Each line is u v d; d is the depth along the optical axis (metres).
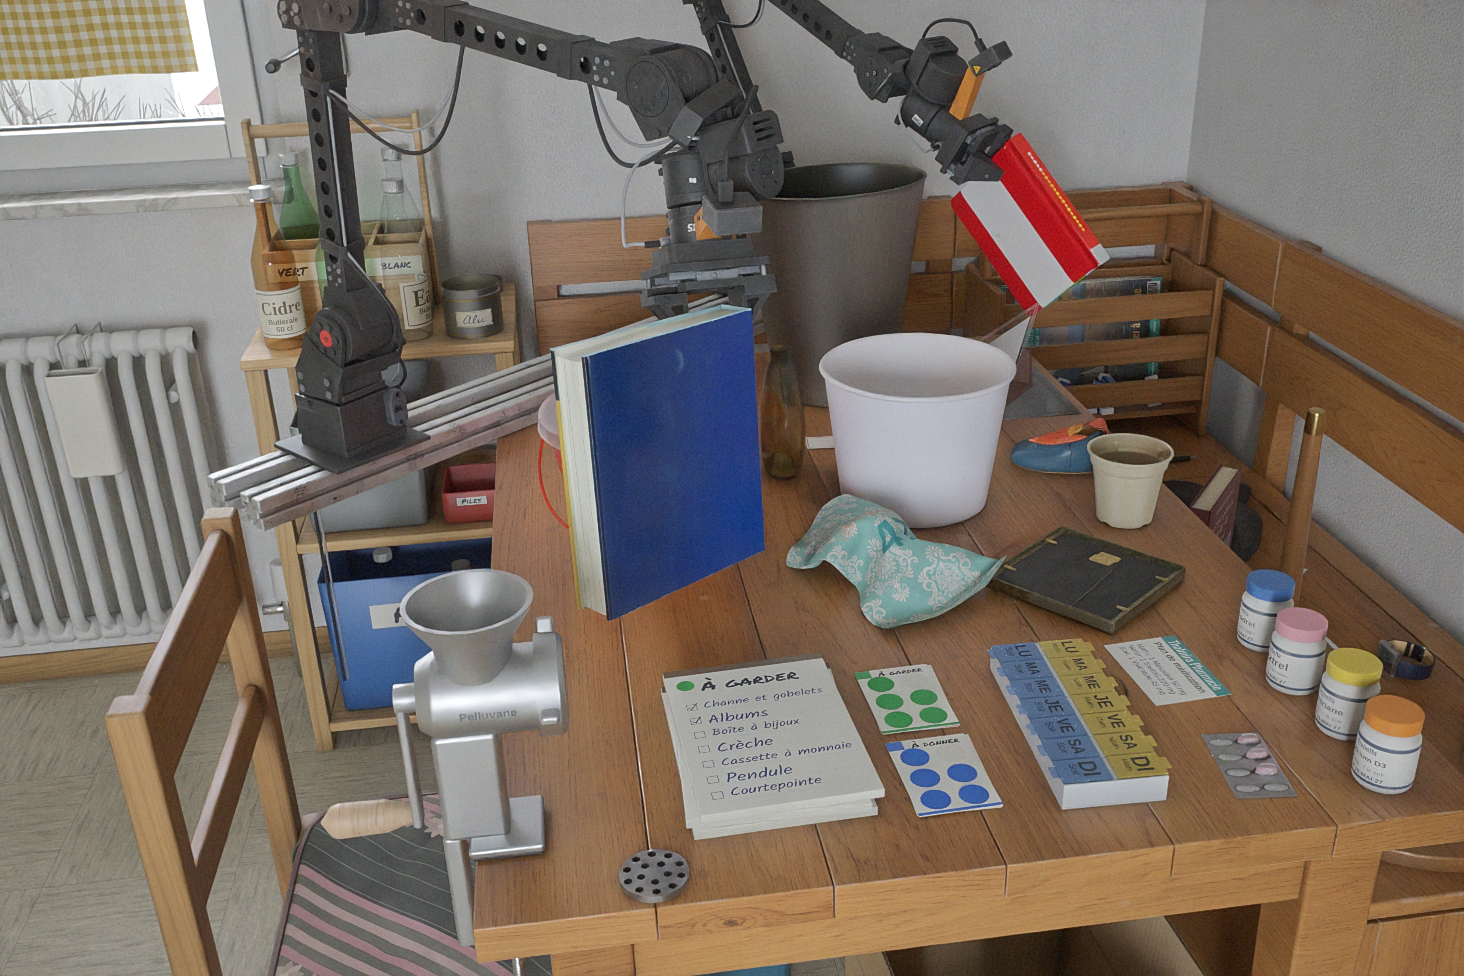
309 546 2.288
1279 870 1.150
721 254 1.242
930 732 1.187
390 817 1.046
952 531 1.536
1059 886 1.045
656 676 1.281
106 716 1.052
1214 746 1.156
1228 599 1.380
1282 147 2.264
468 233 2.467
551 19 2.336
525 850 1.050
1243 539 2.031
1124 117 2.550
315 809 2.310
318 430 1.673
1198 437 2.488
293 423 2.253
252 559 2.671
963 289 2.587
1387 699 1.096
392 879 1.419
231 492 1.623
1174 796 1.098
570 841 1.068
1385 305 1.935
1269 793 1.097
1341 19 2.067
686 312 1.256
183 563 2.584
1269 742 1.160
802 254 1.779
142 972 1.978
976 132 1.835
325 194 1.547
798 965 1.954
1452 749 1.589
